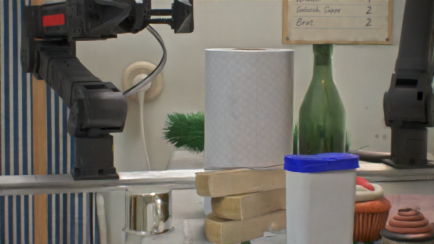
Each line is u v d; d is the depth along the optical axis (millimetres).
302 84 2071
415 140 1712
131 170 2093
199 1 2051
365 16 2050
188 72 2069
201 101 2076
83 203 2046
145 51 2064
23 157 2048
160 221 1291
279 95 1383
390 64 2066
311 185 1169
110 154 1602
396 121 1723
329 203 1185
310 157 1180
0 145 2032
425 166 1717
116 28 1454
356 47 2062
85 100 1554
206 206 1426
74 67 1689
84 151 1587
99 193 2063
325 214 1184
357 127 2081
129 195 1320
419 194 1463
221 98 1383
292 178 1173
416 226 1162
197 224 1375
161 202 1299
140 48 2063
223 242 1251
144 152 2055
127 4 1428
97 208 2066
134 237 2110
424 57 1714
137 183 1612
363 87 2071
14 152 2040
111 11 1376
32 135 2050
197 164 1863
